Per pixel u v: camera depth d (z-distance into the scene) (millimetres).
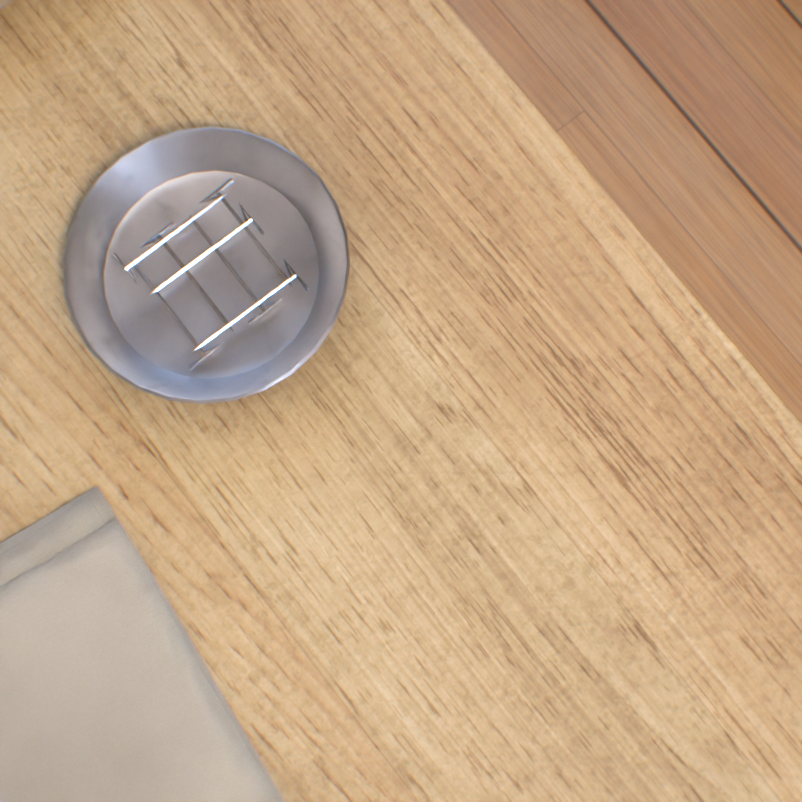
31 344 660
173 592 642
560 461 649
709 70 1585
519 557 642
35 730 628
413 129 674
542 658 635
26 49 683
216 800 621
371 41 681
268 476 649
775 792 625
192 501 648
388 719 632
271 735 631
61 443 653
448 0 1602
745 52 1587
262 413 654
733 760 627
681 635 636
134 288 661
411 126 674
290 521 646
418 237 666
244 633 638
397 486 648
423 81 678
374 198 669
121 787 623
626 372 655
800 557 640
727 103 1578
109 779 624
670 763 627
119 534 641
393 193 669
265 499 648
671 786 626
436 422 652
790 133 1572
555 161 671
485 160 671
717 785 625
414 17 683
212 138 658
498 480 648
